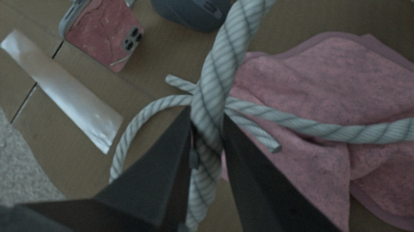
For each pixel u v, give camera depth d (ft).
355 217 0.516
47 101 1.084
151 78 0.900
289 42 0.741
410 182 0.484
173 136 0.242
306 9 0.767
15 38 1.438
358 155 0.500
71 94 1.034
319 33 0.716
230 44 0.263
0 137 4.806
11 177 4.220
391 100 0.530
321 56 0.664
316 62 0.658
